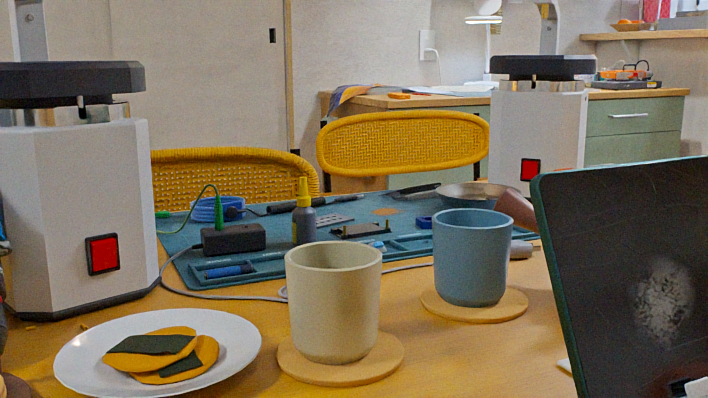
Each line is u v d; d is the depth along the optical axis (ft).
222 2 7.661
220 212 2.199
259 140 8.168
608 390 1.114
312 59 8.173
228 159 3.293
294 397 1.307
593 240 1.176
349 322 1.367
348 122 4.875
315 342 1.382
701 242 1.285
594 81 8.179
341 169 4.880
